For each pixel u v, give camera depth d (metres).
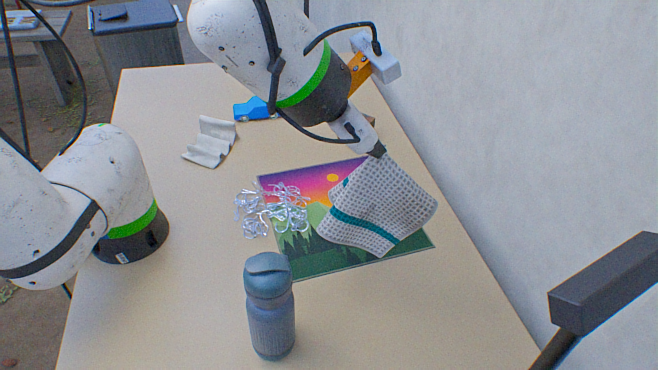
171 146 1.142
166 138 1.167
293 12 0.442
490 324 0.789
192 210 0.975
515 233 0.850
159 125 1.209
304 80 0.473
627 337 0.627
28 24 2.416
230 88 1.366
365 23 0.495
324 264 0.873
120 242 0.835
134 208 0.806
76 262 0.652
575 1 0.637
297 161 1.112
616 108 0.593
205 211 0.974
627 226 0.601
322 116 0.522
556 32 0.680
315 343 0.752
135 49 2.041
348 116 0.563
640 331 0.604
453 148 1.045
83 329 0.759
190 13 0.415
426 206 0.723
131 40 2.009
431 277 0.861
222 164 1.095
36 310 1.673
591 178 0.650
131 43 2.017
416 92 1.208
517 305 0.876
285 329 0.663
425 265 0.882
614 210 0.618
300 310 0.798
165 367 0.714
